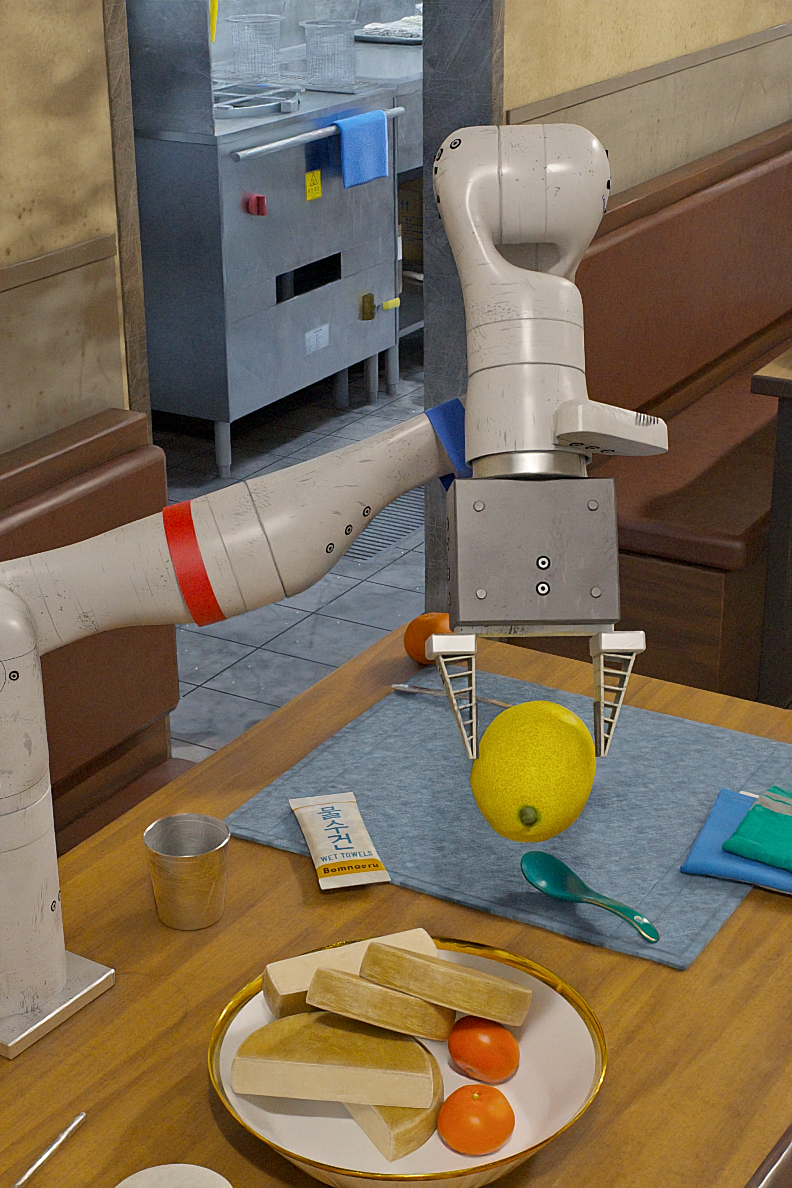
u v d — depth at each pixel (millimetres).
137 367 2380
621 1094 1412
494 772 1122
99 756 2316
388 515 4549
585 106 3322
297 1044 1357
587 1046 1390
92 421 2296
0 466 2150
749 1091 1414
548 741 1124
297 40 5781
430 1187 1274
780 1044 1465
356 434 5106
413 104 5146
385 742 1915
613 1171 1335
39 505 2134
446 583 3392
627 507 3300
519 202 1148
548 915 1624
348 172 4833
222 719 3580
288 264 4778
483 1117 1324
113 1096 1415
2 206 2123
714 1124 1380
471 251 1145
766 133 4045
